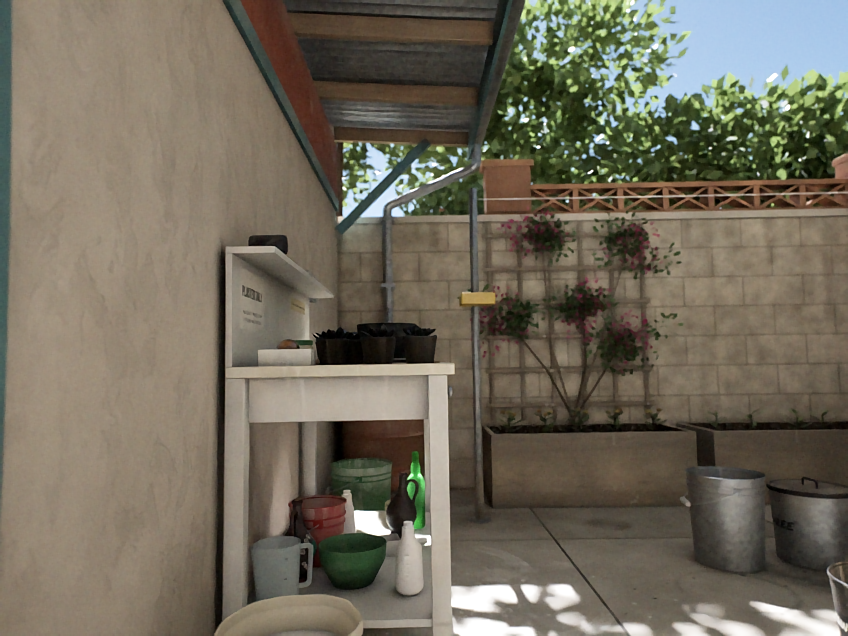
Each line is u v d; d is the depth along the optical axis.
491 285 4.111
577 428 4.021
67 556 0.909
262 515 2.024
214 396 1.559
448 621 1.549
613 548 2.751
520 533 3.000
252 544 1.900
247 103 1.921
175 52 1.349
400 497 2.238
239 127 1.827
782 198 4.212
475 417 3.275
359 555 1.730
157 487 1.216
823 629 1.944
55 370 0.882
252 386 1.629
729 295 4.144
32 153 0.840
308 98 2.984
